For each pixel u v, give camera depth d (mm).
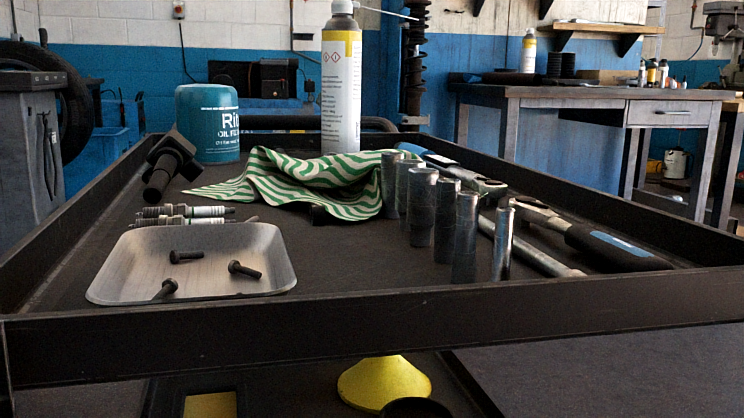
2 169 2294
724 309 347
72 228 458
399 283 400
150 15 5178
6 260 324
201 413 755
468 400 865
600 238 437
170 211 538
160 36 5238
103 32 5122
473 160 836
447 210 432
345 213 567
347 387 863
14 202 2332
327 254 459
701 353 2053
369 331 295
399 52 2464
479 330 310
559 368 1925
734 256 407
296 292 379
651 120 2381
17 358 257
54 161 2553
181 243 429
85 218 500
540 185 658
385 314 295
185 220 504
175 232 429
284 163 656
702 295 341
